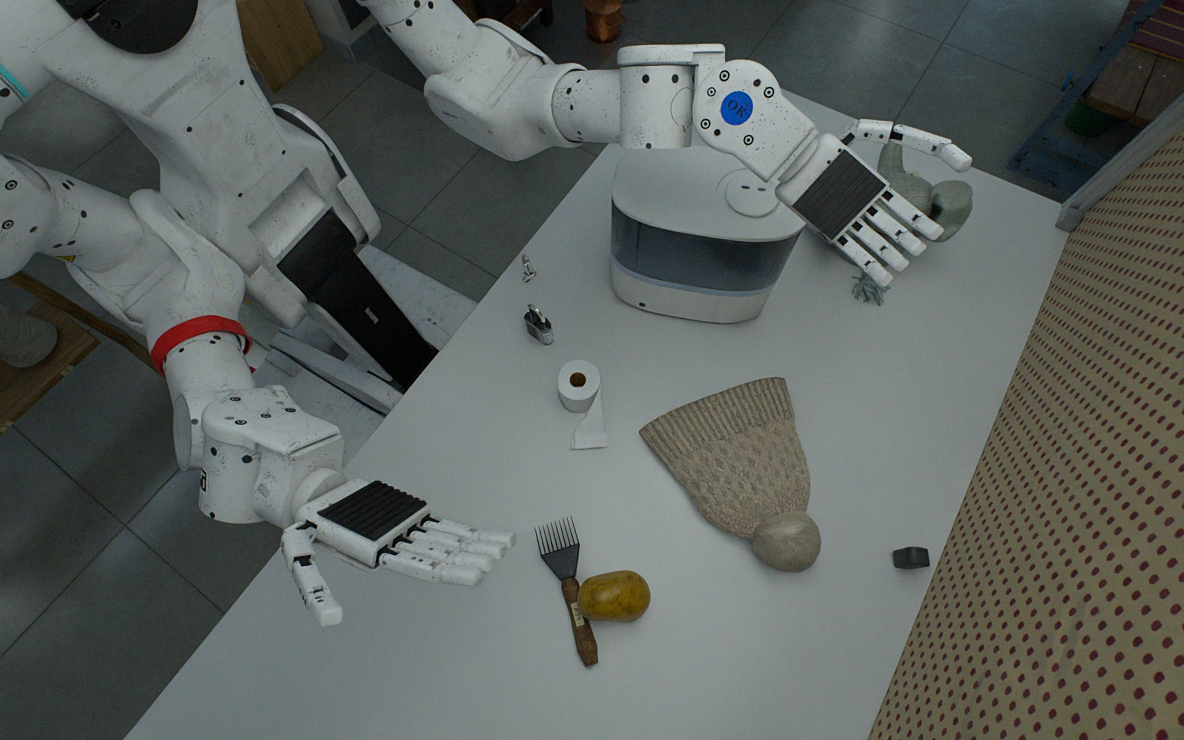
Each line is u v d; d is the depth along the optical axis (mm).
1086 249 962
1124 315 744
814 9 2420
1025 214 1086
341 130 2223
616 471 915
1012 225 1077
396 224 2042
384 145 2187
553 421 950
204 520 1651
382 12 688
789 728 773
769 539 794
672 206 808
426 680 806
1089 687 484
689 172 831
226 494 522
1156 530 508
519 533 881
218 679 814
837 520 877
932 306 1015
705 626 824
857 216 620
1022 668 570
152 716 798
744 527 839
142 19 495
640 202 812
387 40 2414
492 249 1990
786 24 2389
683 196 814
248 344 712
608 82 623
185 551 1619
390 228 2036
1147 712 425
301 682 810
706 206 806
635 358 991
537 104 685
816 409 946
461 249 1993
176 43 531
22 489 1701
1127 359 686
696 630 822
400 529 501
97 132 2252
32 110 2308
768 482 847
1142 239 807
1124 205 918
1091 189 1014
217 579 1587
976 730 583
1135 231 838
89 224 619
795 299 1028
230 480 519
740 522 837
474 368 991
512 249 1987
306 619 842
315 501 506
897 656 803
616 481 909
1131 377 660
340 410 1368
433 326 1241
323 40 2365
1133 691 445
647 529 879
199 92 584
